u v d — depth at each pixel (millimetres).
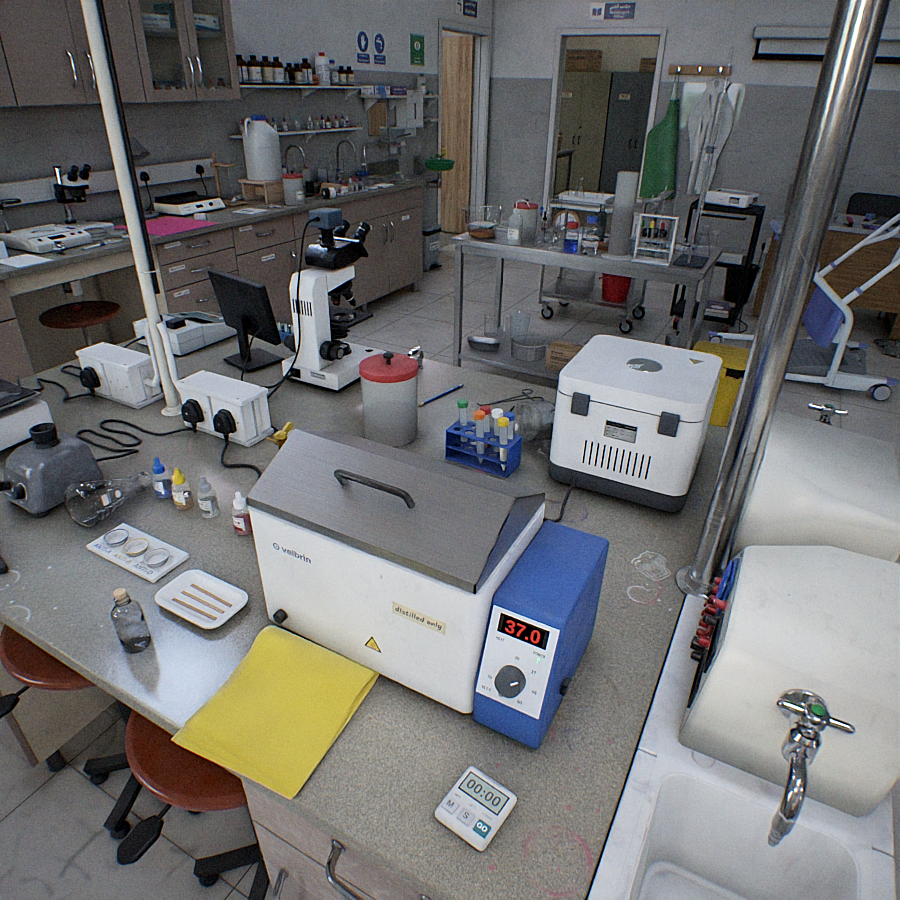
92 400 1558
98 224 3097
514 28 6392
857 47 619
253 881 1302
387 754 745
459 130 6991
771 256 4763
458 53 6625
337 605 807
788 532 947
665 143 6107
